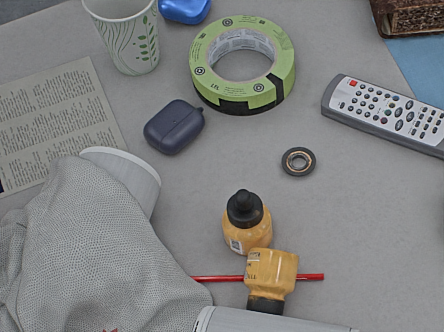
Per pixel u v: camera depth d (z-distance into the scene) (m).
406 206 0.970
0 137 1.006
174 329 0.894
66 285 0.826
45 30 1.082
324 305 0.913
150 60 1.037
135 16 0.952
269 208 0.967
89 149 0.903
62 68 1.054
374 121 0.999
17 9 2.244
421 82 1.050
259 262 0.875
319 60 1.065
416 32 1.074
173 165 0.992
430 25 1.070
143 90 1.041
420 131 0.991
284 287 0.876
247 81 1.004
